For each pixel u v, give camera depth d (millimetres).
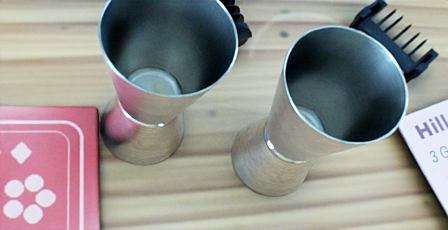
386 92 210
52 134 247
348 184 277
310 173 275
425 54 305
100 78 268
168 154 257
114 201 247
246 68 290
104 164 252
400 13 330
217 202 258
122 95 200
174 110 201
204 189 259
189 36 216
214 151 267
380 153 289
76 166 244
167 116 210
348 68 221
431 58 296
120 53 214
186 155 263
